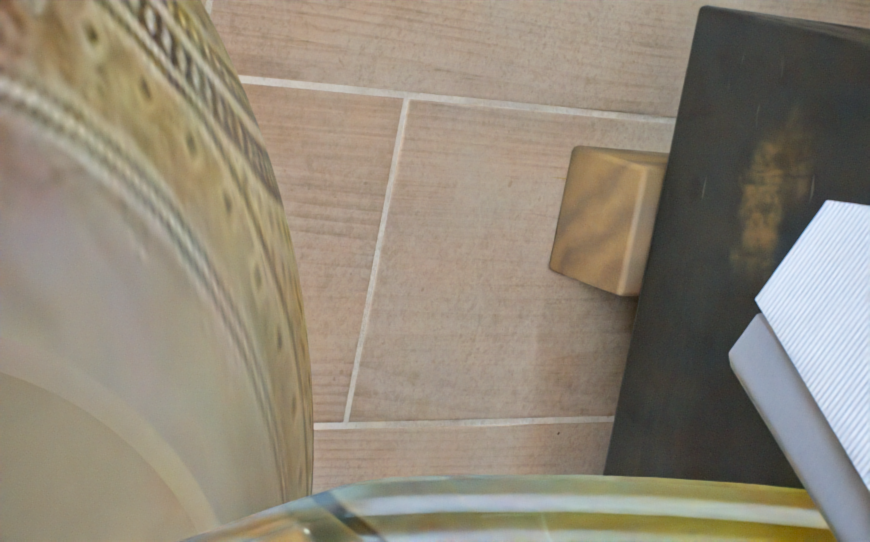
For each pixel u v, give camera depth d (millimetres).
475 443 1515
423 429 1483
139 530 173
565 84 1487
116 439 169
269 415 202
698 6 1546
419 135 1420
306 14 1343
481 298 1487
